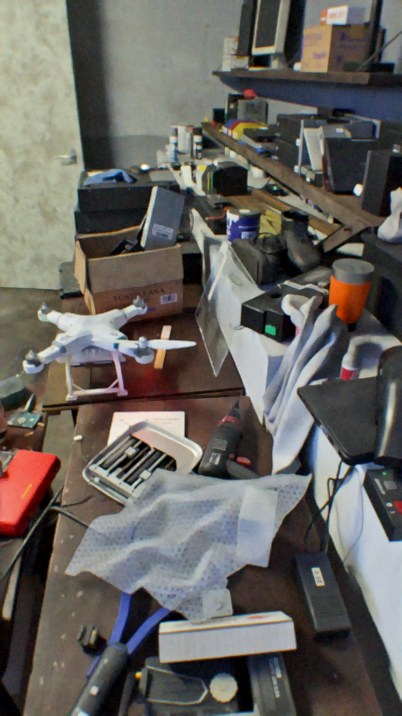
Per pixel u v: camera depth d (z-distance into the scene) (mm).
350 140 1417
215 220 1653
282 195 2199
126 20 2974
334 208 1340
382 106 1545
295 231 1364
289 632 607
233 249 1413
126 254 1372
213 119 3293
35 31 2741
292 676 625
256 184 2420
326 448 858
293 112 2344
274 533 826
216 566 770
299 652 652
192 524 842
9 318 3280
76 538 814
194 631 661
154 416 1088
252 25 2443
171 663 615
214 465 888
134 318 1498
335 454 820
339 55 1487
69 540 810
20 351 2900
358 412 725
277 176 1808
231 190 2151
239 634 603
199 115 3358
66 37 2739
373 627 719
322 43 1514
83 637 649
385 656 685
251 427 1071
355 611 782
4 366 2754
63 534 820
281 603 715
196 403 1146
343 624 654
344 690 609
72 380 1121
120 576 753
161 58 3125
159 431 1035
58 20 2695
